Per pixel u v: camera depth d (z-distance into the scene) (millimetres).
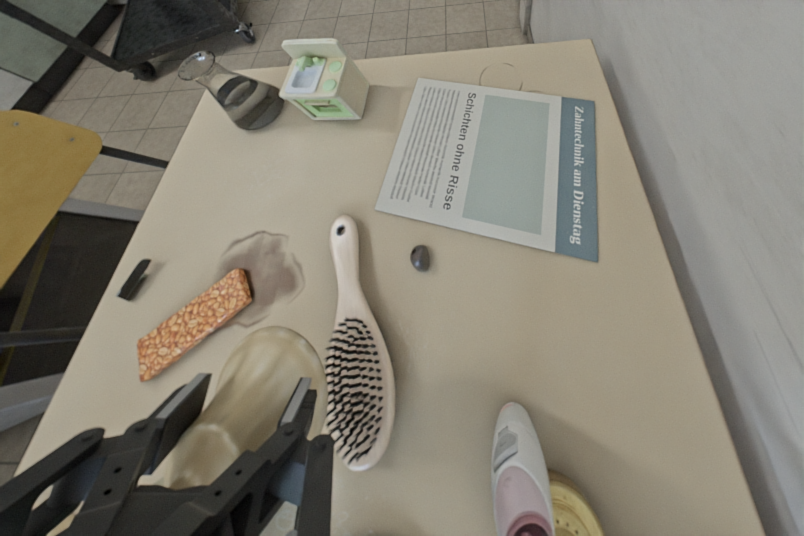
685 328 319
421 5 1690
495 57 536
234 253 409
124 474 125
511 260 369
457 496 275
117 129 1461
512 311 342
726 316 326
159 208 455
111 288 402
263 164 474
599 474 273
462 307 349
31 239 571
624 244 365
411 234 397
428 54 556
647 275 346
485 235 383
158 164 763
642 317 327
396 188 427
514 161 429
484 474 280
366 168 452
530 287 352
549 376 311
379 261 384
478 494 275
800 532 261
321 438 153
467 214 399
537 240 374
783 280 256
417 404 310
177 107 1493
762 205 270
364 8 1729
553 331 329
